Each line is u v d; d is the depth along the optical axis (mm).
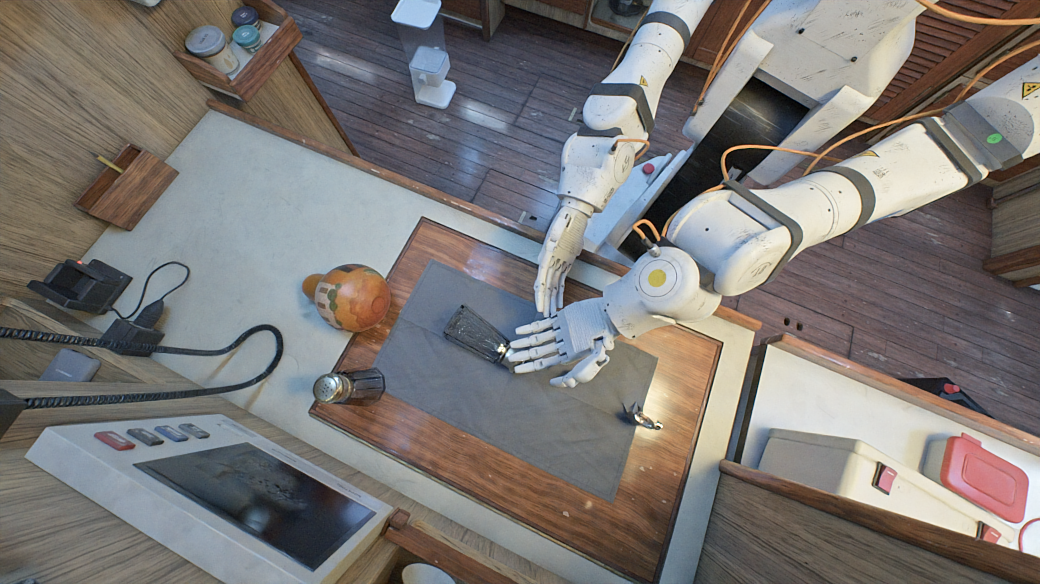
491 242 685
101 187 650
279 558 269
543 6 1811
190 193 717
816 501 386
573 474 564
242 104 846
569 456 572
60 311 633
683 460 571
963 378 1403
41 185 587
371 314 557
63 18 537
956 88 1389
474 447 577
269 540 280
